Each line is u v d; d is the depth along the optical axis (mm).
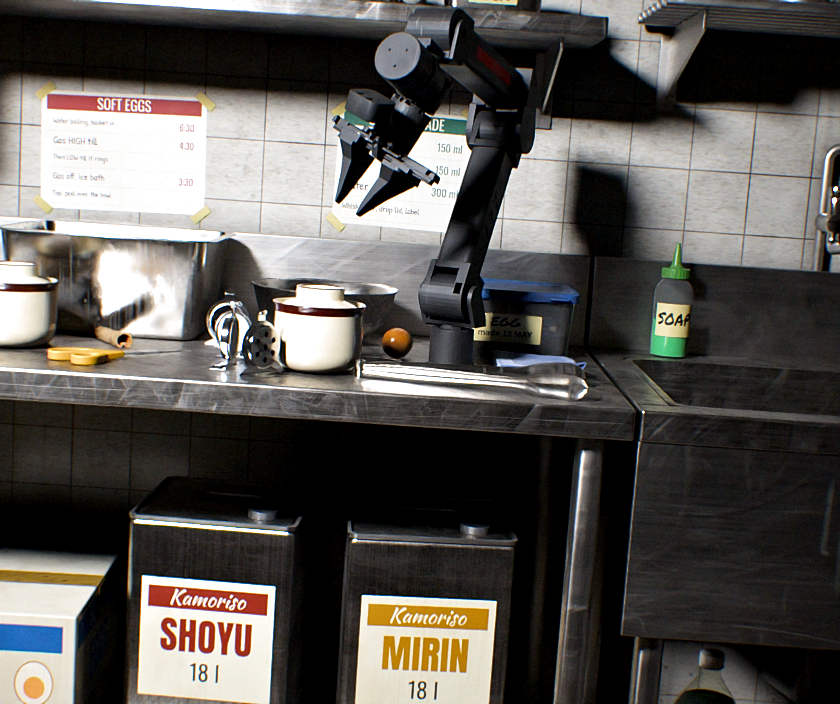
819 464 1654
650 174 2195
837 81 2172
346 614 1857
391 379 1746
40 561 2051
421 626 1862
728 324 2199
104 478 2274
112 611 2087
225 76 2177
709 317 2198
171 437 2263
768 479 1657
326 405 1644
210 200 2206
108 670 2085
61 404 2256
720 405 2127
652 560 1673
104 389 1643
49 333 1803
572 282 2191
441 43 1673
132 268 1928
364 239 2213
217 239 1972
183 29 2167
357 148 1694
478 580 1858
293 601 1886
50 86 2180
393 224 2208
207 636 1877
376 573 1847
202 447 2265
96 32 2169
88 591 1929
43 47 2172
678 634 1687
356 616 1854
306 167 2197
